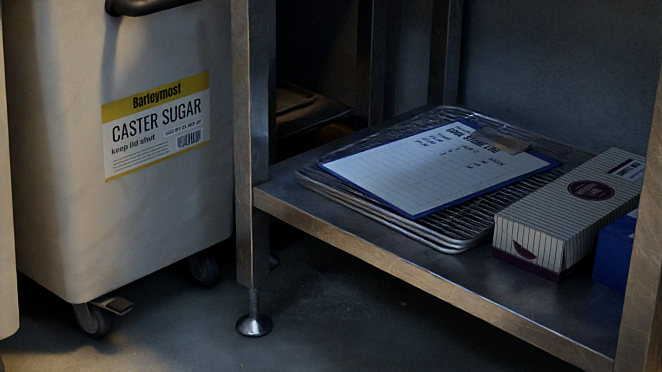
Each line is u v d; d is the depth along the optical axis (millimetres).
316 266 2102
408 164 1781
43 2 1545
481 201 1733
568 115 1967
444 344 1879
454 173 1754
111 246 1792
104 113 1683
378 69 2136
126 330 1904
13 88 1672
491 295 1489
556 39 1936
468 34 2071
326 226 1668
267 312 1959
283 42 2443
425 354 1853
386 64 2240
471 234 1638
